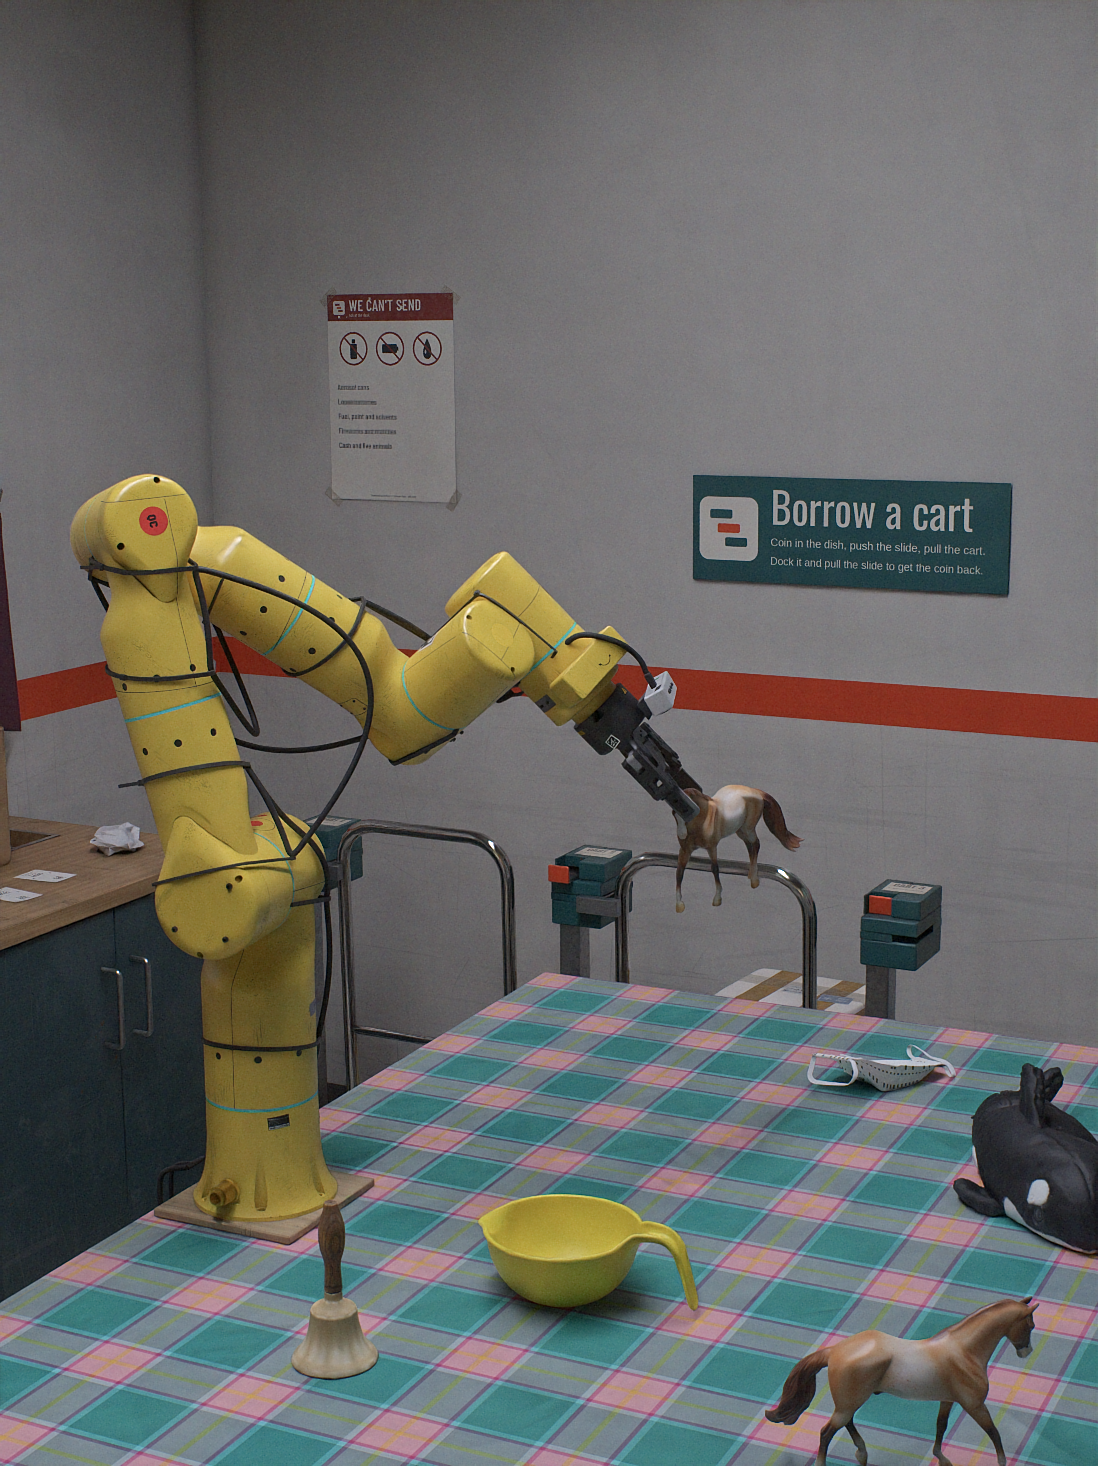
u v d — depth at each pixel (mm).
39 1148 3482
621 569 4285
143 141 4410
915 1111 2691
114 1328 2133
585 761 4397
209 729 2249
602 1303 2177
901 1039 2958
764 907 4267
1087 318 3783
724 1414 1955
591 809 4410
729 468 4142
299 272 4512
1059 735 3933
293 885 2319
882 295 3945
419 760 2469
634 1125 2654
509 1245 2233
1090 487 3831
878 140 3900
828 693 4127
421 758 2466
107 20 4283
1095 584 3856
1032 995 4042
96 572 2328
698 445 4164
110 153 4322
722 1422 1941
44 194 4161
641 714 2461
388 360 4447
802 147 3967
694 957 4358
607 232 4175
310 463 4581
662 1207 2409
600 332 4218
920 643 4026
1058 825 3963
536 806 4468
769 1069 2846
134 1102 3693
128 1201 3702
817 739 4154
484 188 4281
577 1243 2256
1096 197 3741
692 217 4089
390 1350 2082
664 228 4119
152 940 3702
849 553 4049
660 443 4200
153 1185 3759
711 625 4216
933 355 3921
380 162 4379
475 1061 2888
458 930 4610
